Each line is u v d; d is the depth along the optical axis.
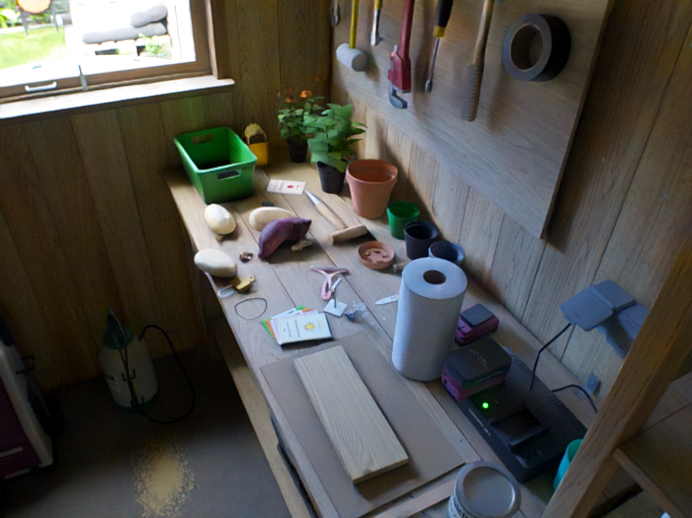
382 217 1.622
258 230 1.512
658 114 0.841
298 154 1.844
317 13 1.765
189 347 2.339
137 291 2.058
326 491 0.925
